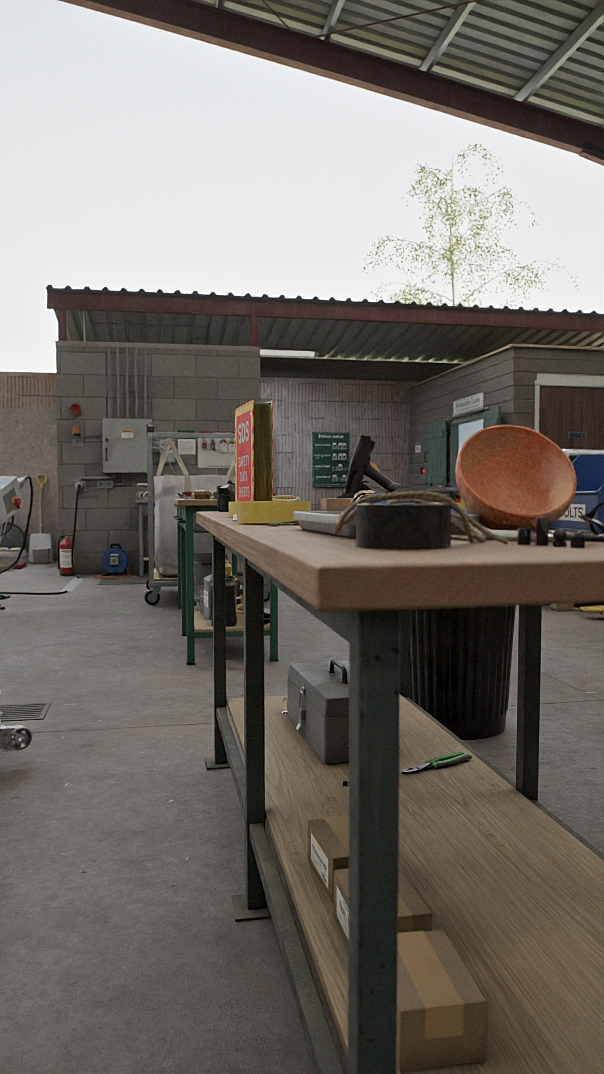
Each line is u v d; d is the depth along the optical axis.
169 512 6.336
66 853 1.942
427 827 1.593
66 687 3.625
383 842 0.725
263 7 8.838
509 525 1.059
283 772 1.914
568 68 8.919
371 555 0.746
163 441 8.770
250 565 1.569
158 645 4.636
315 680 2.158
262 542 0.989
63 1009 1.345
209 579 4.407
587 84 9.094
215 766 2.556
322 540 0.986
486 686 2.825
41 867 1.867
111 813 2.190
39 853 1.941
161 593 7.059
